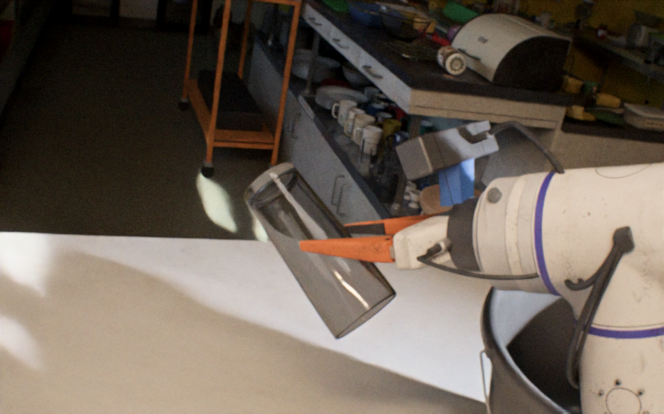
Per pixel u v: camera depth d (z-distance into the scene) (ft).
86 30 20.491
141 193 11.227
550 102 7.872
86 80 16.070
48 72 16.153
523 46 7.555
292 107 12.193
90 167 11.766
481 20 8.451
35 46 17.195
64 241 4.137
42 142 12.356
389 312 4.100
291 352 3.582
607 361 1.681
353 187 9.371
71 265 3.917
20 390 2.930
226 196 11.708
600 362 1.699
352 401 3.315
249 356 3.487
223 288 4.011
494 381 2.684
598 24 18.226
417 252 1.932
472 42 8.234
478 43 8.120
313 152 11.195
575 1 17.749
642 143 8.597
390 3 12.133
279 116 12.160
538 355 3.205
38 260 3.893
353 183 9.377
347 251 2.084
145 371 3.228
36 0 16.864
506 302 2.873
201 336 3.561
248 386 3.277
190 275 4.070
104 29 20.957
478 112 7.741
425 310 4.190
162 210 10.827
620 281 1.622
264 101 14.792
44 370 3.082
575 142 8.294
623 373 1.658
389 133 10.320
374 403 3.329
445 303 4.305
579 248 1.667
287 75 11.889
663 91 16.680
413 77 7.280
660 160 8.802
